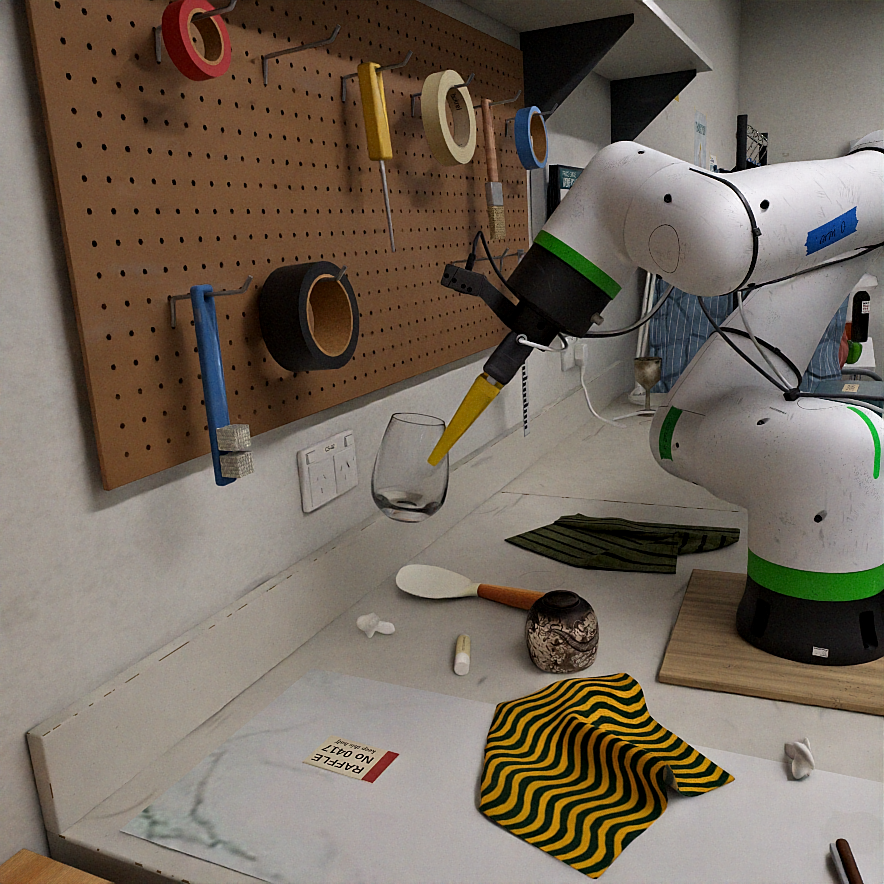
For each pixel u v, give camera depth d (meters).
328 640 0.977
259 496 0.915
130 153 0.700
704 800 0.667
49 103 0.628
